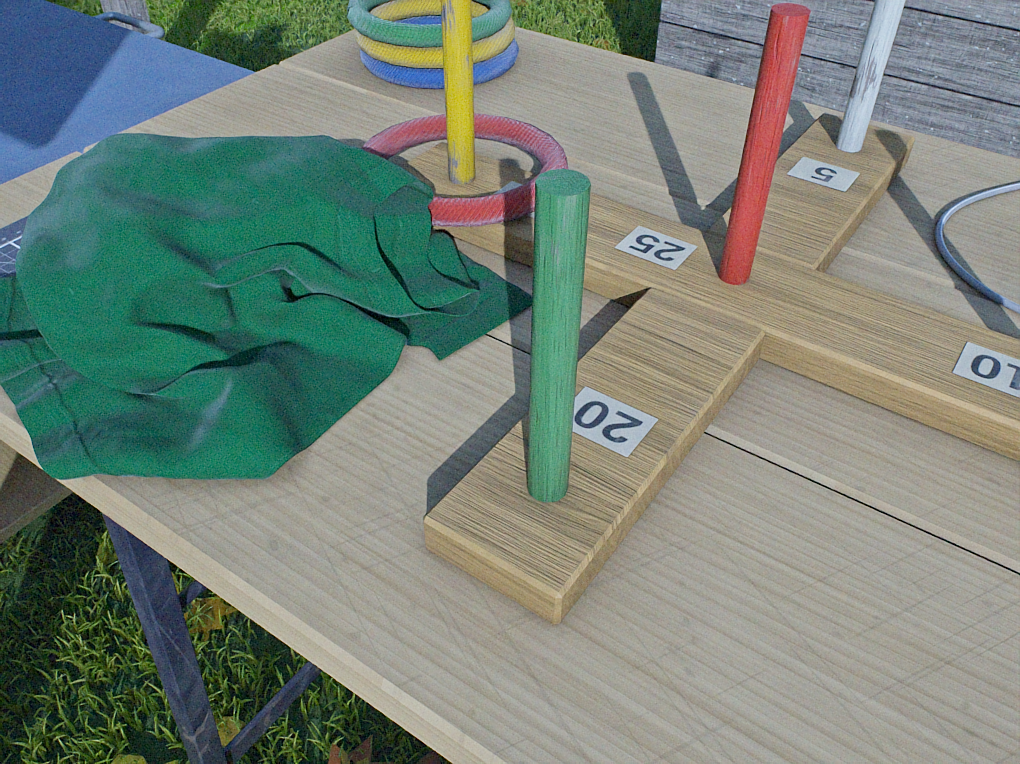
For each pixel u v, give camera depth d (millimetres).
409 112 705
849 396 459
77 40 1225
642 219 546
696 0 2080
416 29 699
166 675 743
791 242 528
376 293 479
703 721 326
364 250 484
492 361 478
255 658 1183
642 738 321
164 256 431
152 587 661
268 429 409
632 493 379
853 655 347
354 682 352
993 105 1839
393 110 707
